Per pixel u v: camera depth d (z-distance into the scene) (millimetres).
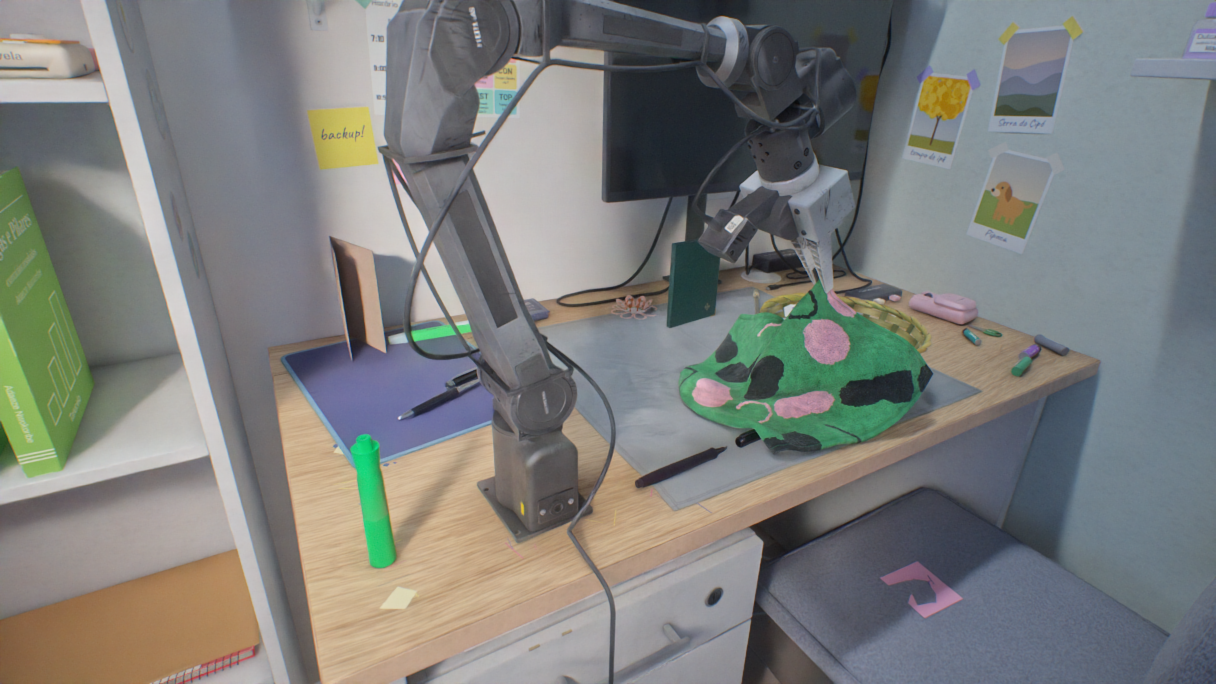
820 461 669
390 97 424
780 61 541
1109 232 903
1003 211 1024
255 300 852
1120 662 774
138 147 513
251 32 745
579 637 614
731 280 1215
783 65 545
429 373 816
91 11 470
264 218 823
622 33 462
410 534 547
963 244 1094
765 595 867
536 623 609
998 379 863
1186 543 891
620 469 644
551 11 416
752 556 724
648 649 683
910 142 1144
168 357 795
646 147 883
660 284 1179
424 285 968
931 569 899
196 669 752
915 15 1093
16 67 502
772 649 1308
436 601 482
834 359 694
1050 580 881
